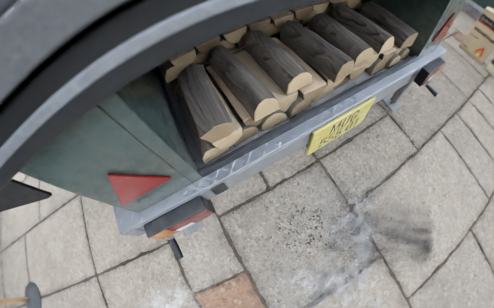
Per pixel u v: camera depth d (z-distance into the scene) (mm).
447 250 706
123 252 955
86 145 246
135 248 959
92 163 279
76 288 875
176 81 637
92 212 1081
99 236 1009
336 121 564
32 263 964
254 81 466
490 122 923
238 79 479
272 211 958
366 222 864
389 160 966
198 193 524
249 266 865
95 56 127
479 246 656
